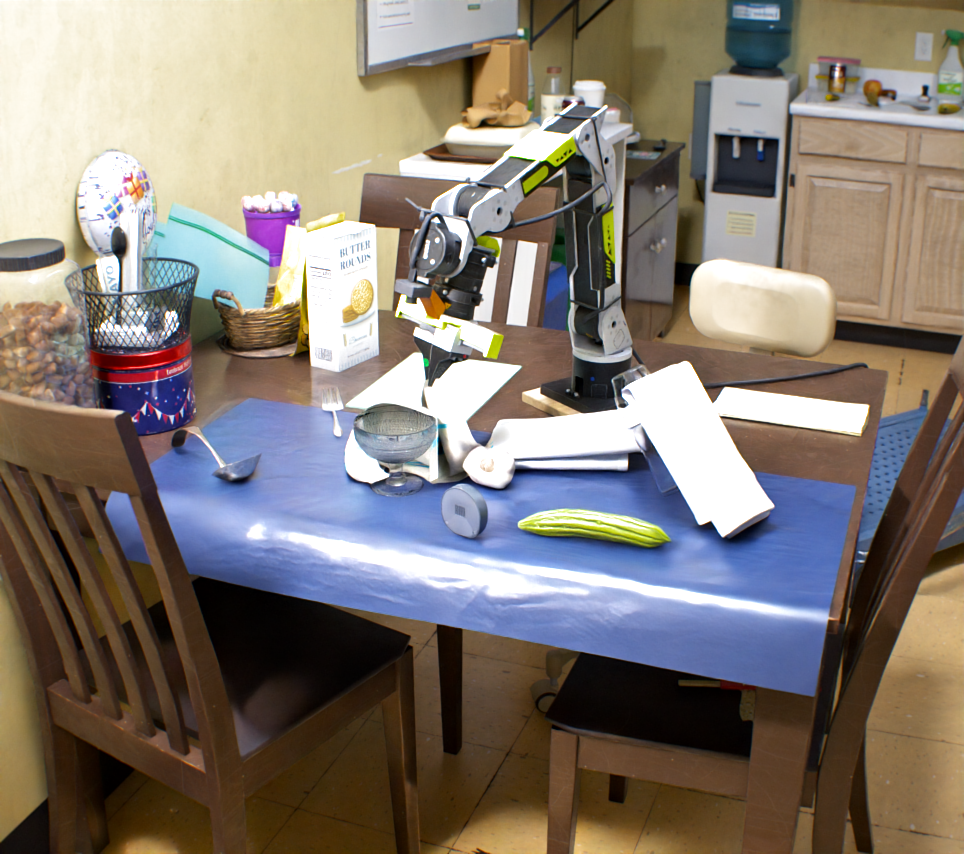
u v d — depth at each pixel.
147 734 1.709
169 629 1.940
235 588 2.067
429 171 3.103
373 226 2.158
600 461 1.761
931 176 4.360
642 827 2.193
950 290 4.482
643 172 3.971
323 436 1.895
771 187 4.887
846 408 1.998
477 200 1.636
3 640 1.924
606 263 1.875
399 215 2.579
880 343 4.744
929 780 2.297
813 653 1.400
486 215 1.628
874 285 4.581
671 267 4.663
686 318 5.033
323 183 2.761
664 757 1.712
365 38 2.799
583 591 1.489
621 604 1.472
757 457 1.835
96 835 2.069
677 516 1.650
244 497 1.686
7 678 1.943
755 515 1.581
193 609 1.503
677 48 5.119
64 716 1.810
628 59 5.147
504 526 1.621
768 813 1.553
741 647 1.423
